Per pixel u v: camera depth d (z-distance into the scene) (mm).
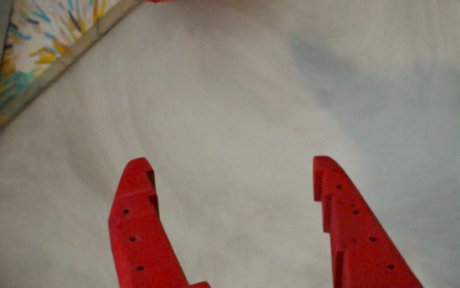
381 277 261
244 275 412
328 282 393
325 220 290
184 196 421
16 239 474
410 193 371
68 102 446
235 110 403
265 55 393
